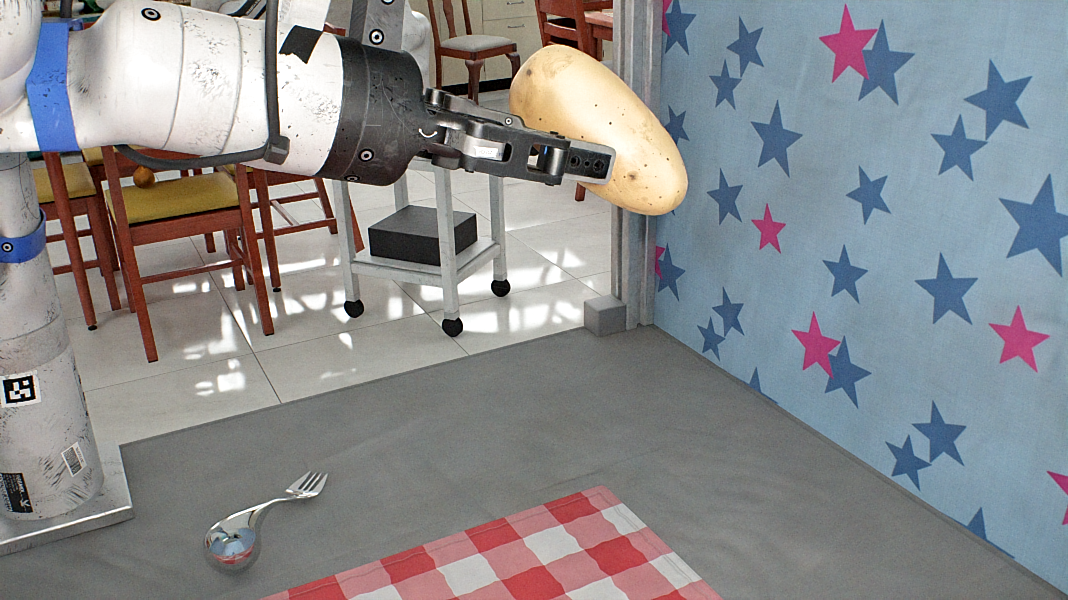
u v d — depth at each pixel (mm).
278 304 3407
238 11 2902
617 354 1104
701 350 1095
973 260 734
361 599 737
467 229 3239
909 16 738
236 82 442
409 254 3142
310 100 458
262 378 2901
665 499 847
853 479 866
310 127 463
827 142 846
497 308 3327
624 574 756
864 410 877
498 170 484
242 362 3001
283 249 3916
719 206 1007
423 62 3001
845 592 731
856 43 792
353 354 3033
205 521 834
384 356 3015
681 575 753
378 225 3193
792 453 908
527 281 3541
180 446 947
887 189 796
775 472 880
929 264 773
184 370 2962
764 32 888
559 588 743
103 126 435
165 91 428
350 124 472
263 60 448
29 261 742
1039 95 655
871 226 821
